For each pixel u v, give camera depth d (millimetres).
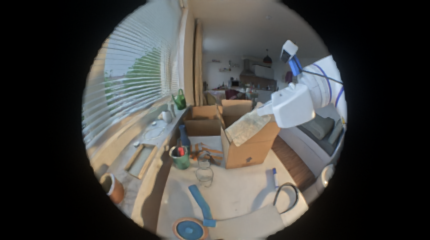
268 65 3467
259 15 592
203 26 1176
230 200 208
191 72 1277
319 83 64
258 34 1264
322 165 366
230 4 476
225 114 523
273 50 1911
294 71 117
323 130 507
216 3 475
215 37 1740
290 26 485
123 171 145
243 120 232
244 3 396
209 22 1033
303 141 917
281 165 313
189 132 663
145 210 108
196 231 73
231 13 711
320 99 73
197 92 1471
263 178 275
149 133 397
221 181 291
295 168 779
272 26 767
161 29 311
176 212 145
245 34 1414
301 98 74
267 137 279
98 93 102
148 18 147
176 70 823
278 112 100
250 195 215
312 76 75
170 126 483
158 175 309
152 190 218
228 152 303
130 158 212
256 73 3334
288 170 803
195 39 1145
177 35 622
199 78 1489
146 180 166
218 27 1230
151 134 391
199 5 506
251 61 3403
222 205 190
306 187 385
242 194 225
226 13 726
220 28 1271
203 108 950
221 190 252
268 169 314
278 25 650
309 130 794
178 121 571
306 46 730
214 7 576
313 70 70
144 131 411
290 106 86
